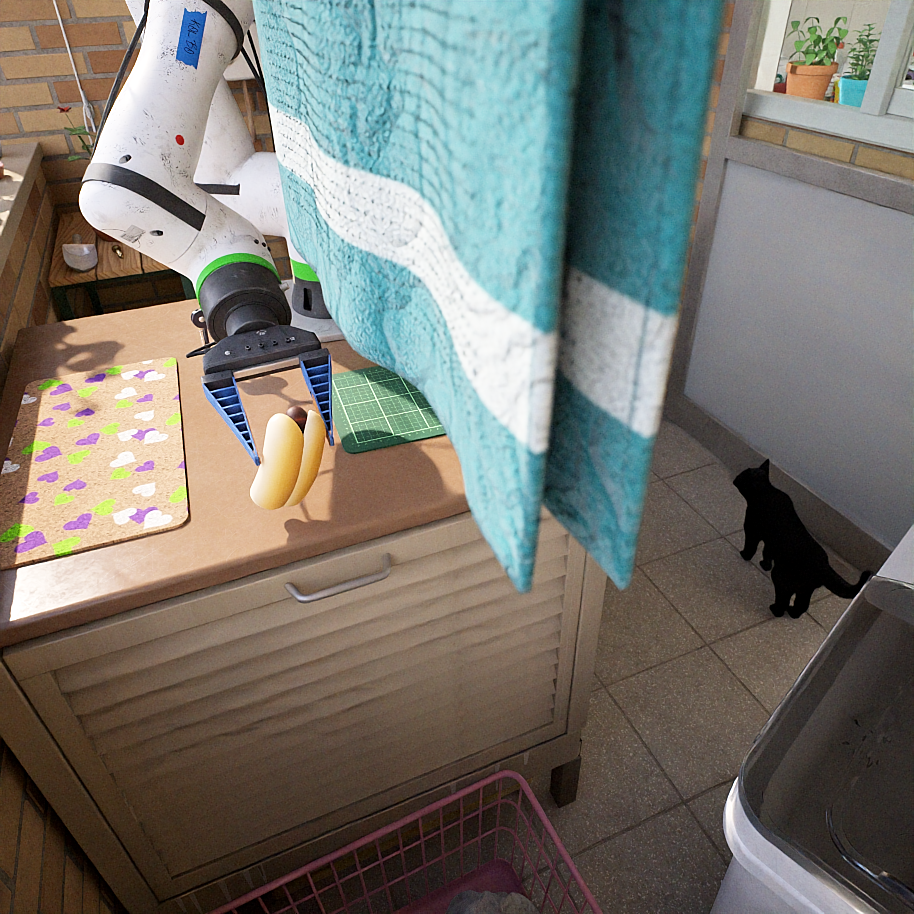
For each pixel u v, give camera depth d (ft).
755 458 7.100
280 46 1.477
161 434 3.093
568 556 3.179
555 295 0.616
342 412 3.212
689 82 0.542
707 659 5.505
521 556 0.821
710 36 0.517
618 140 0.629
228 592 2.510
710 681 5.338
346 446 2.985
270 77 1.601
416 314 1.174
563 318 0.806
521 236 0.618
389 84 0.991
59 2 6.147
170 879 3.314
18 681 2.364
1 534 2.568
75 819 2.825
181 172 2.613
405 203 1.074
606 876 4.226
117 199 2.473
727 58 6.176
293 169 1.668
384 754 3.478
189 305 4.302
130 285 7.626
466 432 0.908
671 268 0.621
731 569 6.300
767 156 6.033
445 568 2.906
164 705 2.699
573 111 0.530
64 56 6.359
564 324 0.807
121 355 3.766
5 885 2.350
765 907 2.667
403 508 2.652
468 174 0.685
